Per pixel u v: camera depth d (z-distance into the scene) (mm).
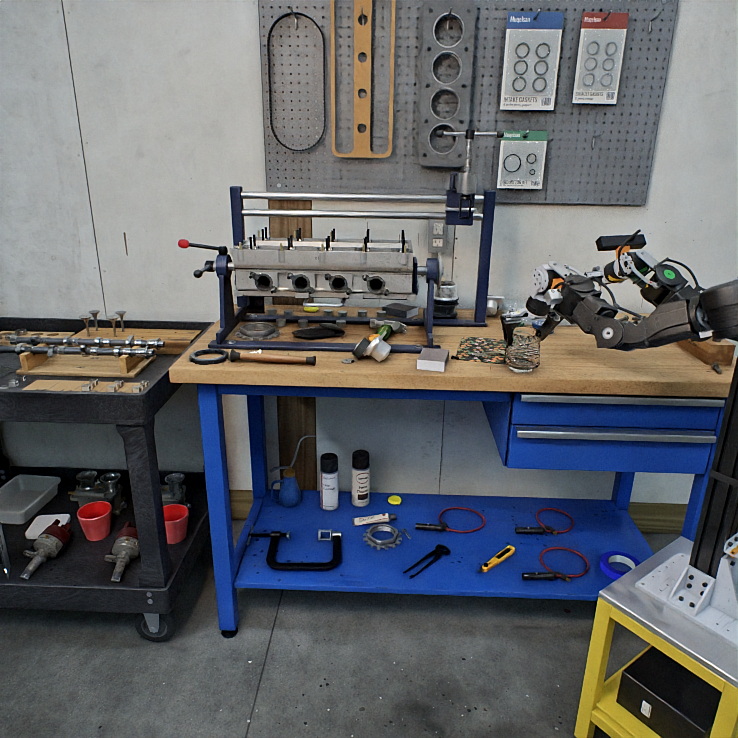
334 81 1811
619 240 1505
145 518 1623
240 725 1567
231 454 2317
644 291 1462
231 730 1553
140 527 1634
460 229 1998
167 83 1878
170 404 2254
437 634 1869
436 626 1900
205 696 1648
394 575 1825
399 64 1818
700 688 1397
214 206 2001
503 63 1807
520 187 1903
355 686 1685
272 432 2279
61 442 2326
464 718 1595
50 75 1882
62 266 2089
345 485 2346
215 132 1922
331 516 2110
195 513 2153
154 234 2039
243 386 1560
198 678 1703
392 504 2186
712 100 1839
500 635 1868
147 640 1830
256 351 1591
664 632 1263
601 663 1420
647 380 1458
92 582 1809
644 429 1542
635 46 1780
